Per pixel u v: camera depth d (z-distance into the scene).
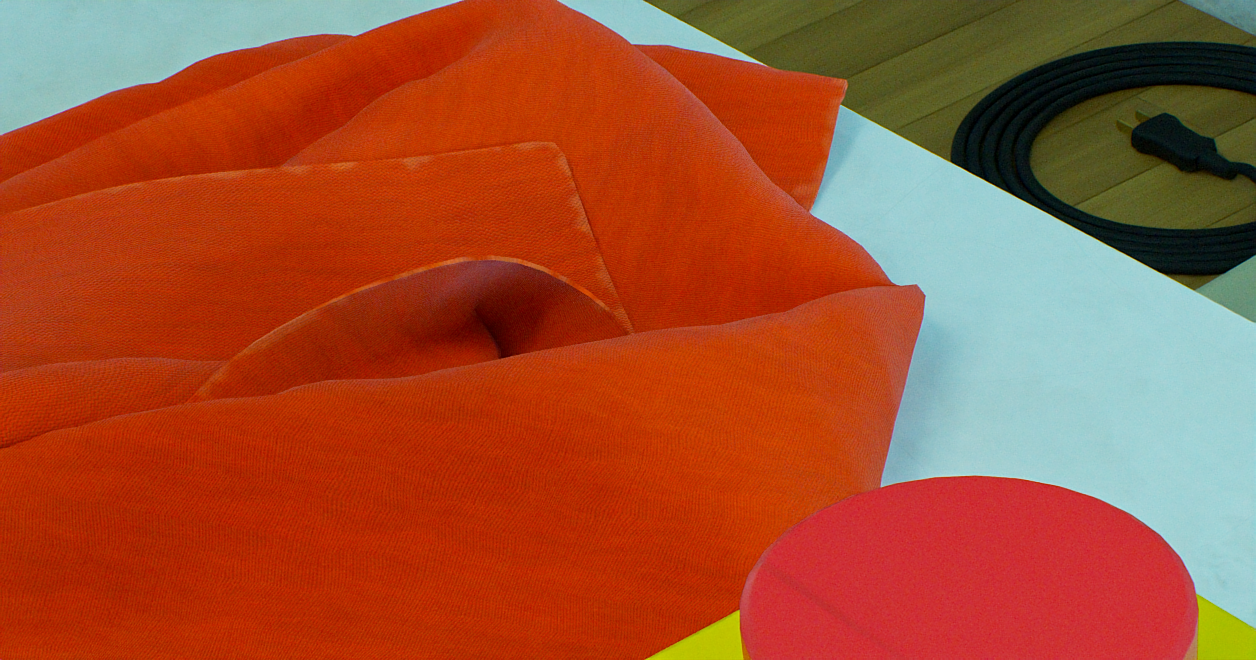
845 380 0.441
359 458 0.423
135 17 0.561
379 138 0.497
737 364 0.435
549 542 0.419
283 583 0.418
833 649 0.315
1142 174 1.750
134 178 0.502
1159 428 0.455
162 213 0.480
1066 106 1.799
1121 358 0.468
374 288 0.444
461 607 0.413
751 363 0.436
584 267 0.484
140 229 0.477
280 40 0.542
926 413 0.461
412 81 0.505
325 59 0.517
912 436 0.457
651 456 0.426
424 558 0.418
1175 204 1.726
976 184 0.504
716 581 0.416
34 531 0.422
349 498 0.422
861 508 0.331
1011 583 0.321
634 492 0.424
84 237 0.475
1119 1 1.885
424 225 0.489
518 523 0.420
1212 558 0.433
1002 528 0.327
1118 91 1.813
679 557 0.418
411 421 0.426
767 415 0.432
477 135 0.498
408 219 0.489
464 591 0.415
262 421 0.425
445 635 0.410
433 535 0.420
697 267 0.481
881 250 0.492
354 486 0.422
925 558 0.325
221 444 0.423
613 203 0.491
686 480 0.425
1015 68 1.839
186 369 0.440
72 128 0.520
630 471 0.425
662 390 0.431
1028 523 0.328
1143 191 1.738
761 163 0.507
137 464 0.422
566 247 0.487
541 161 0.496
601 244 0.488
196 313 0.465
